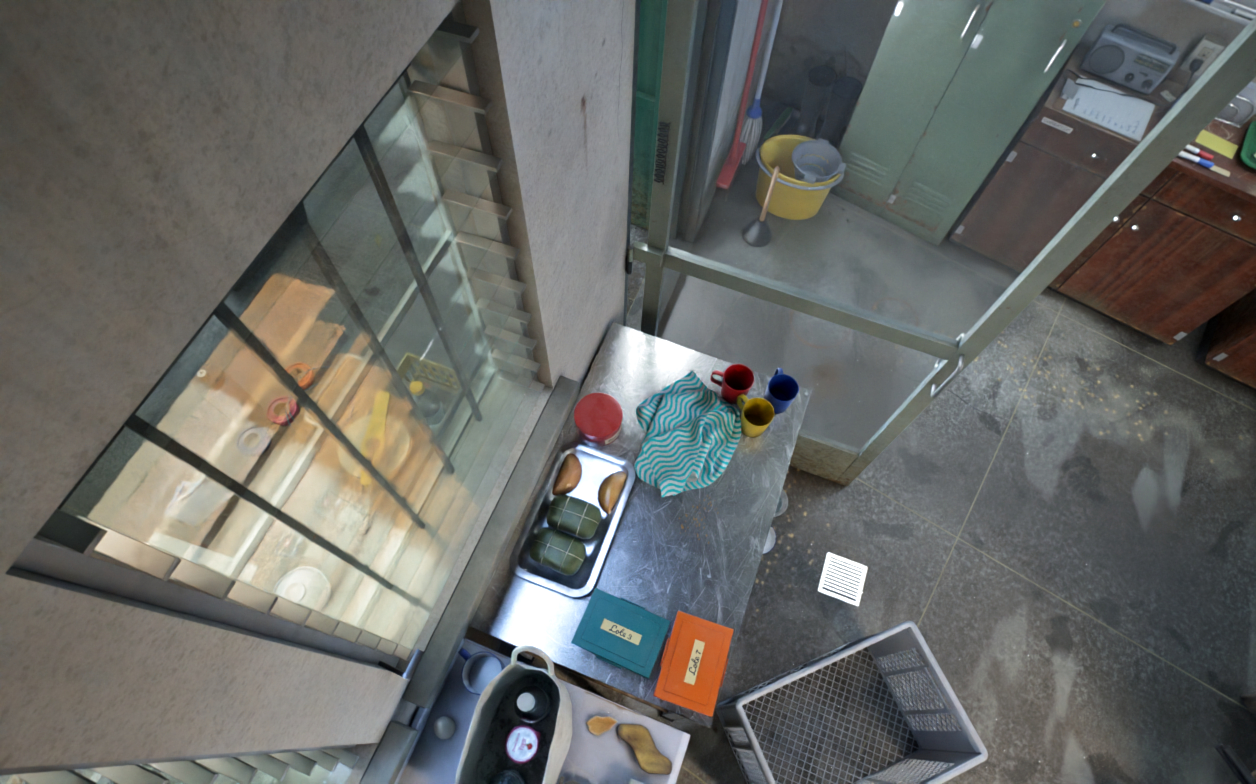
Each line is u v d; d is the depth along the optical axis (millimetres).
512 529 1450
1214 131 2381
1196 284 2610
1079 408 2809
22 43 334
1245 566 2537
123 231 419
